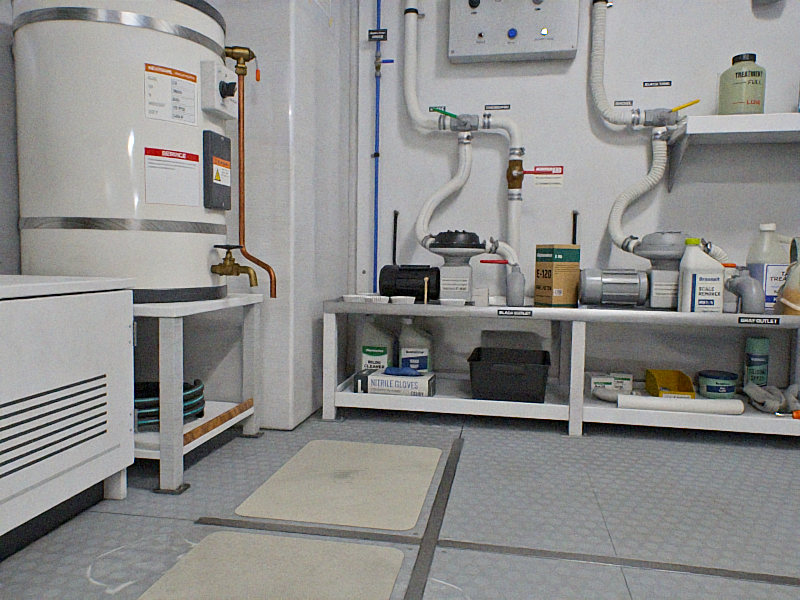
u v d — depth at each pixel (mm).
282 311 1808
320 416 2002
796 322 1690
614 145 2183
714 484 1463
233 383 1850
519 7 2124
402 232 2336
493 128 2187
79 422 1148
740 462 1626
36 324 1039
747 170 2113
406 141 2312
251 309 1741
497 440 1772
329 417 1952
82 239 1353
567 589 989
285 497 1332
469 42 2161
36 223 1379
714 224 2141
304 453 1625
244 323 1748
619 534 1188
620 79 2166
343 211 2306
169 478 1352
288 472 1483
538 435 1830
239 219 1682
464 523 1222
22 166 1407
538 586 996
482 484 1430
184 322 1865
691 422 1766
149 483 1409
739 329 2167
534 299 2111
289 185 1780
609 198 2197
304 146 1862
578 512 1285
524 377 1895
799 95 1914
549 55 2153
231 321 1838
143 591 967
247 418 1764
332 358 1938
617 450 1702
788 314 1761
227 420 1598
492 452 1664
